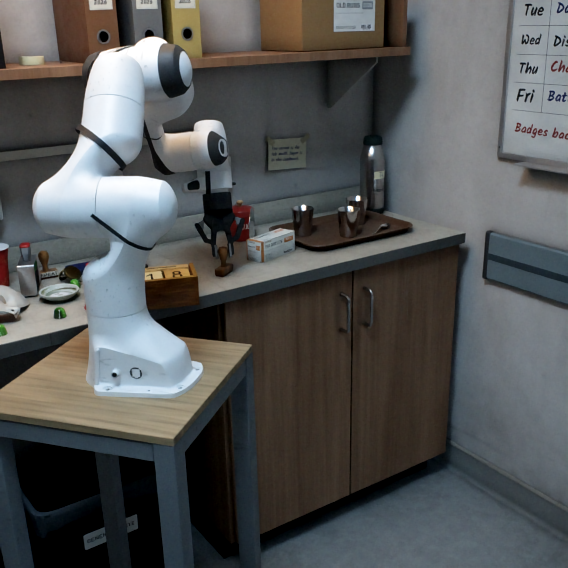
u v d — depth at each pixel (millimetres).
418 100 2406
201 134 1811
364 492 2519
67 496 2144
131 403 1326
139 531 2017
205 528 2315
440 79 2309
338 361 2175
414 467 2633
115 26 1752
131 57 1364
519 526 2352
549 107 1998
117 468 1777
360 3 2135
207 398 1339
